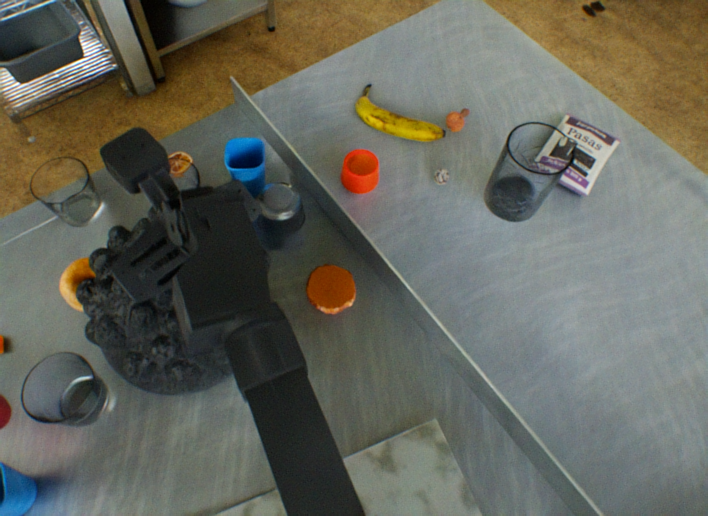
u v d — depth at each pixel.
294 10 2.515
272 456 0.311
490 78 1.076
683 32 2.464
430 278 0.854
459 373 0.773
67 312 0.820
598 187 0.945
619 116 1.029
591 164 0.938
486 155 0.978
